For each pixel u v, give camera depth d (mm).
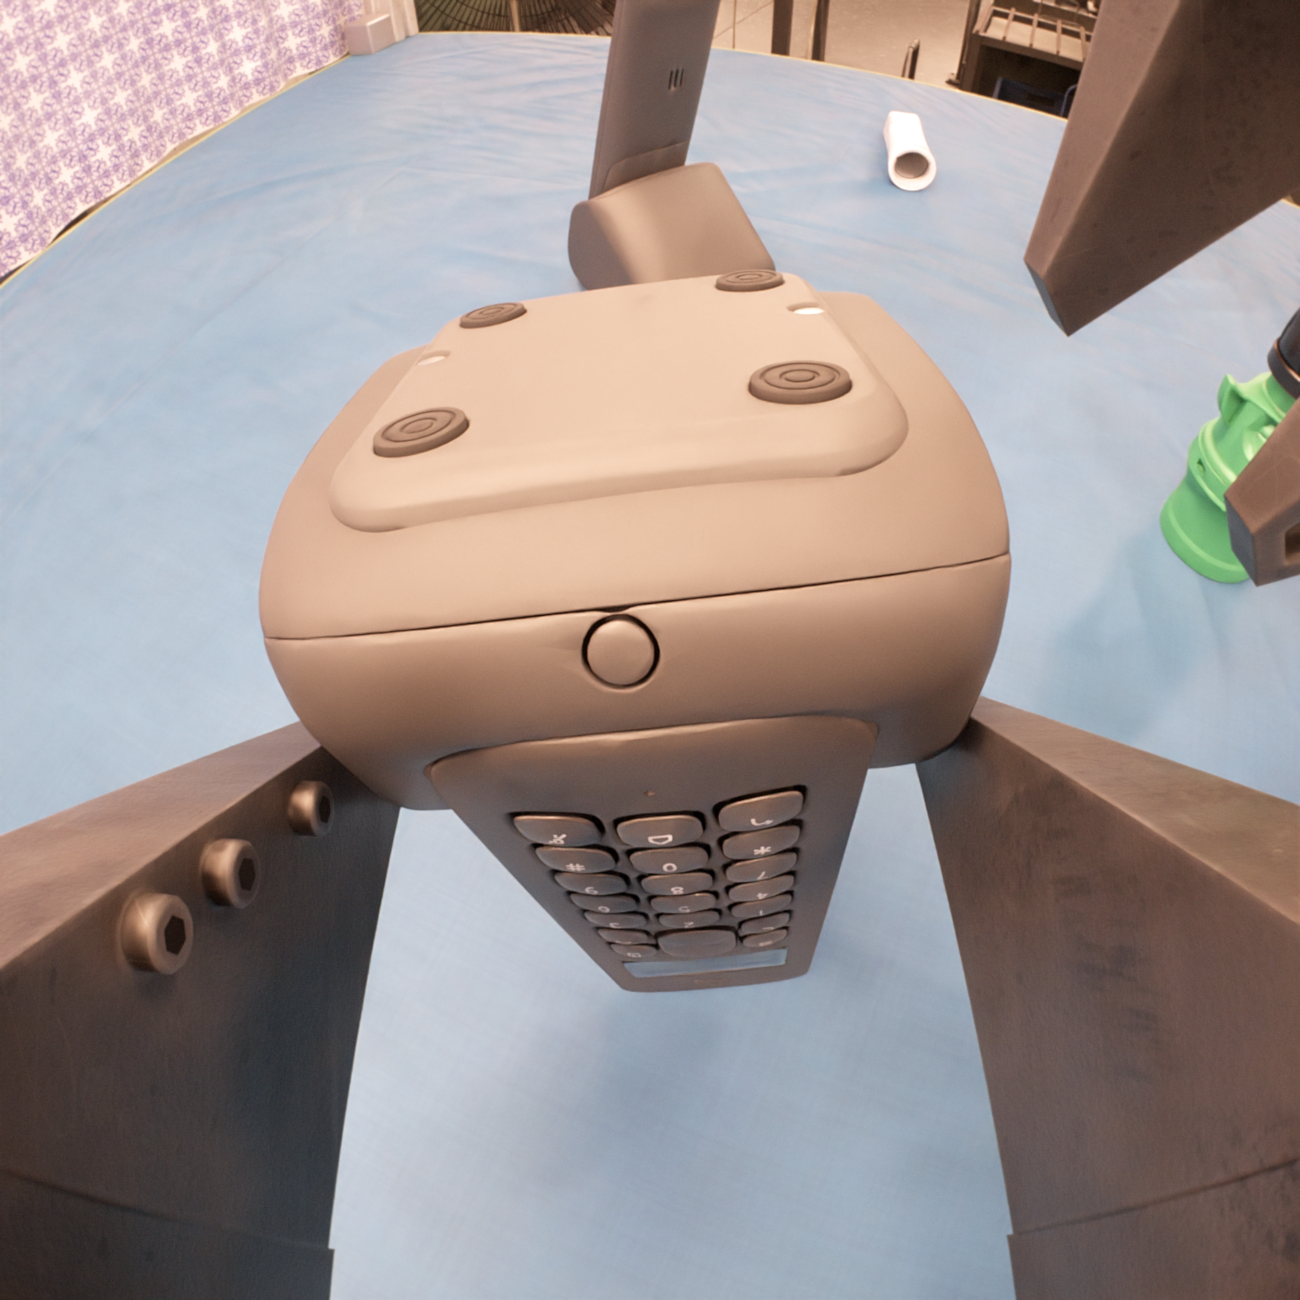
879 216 446
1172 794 64
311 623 72
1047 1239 66
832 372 77
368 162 509
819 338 88
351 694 73
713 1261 175
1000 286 406
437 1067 202
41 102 432
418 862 235
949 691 78
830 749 80
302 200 480
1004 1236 175
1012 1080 79
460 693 71
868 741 81
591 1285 172
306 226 456
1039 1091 72
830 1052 205
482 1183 186
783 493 70
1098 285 86
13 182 434
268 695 267
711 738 75
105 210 514
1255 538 61
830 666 70
